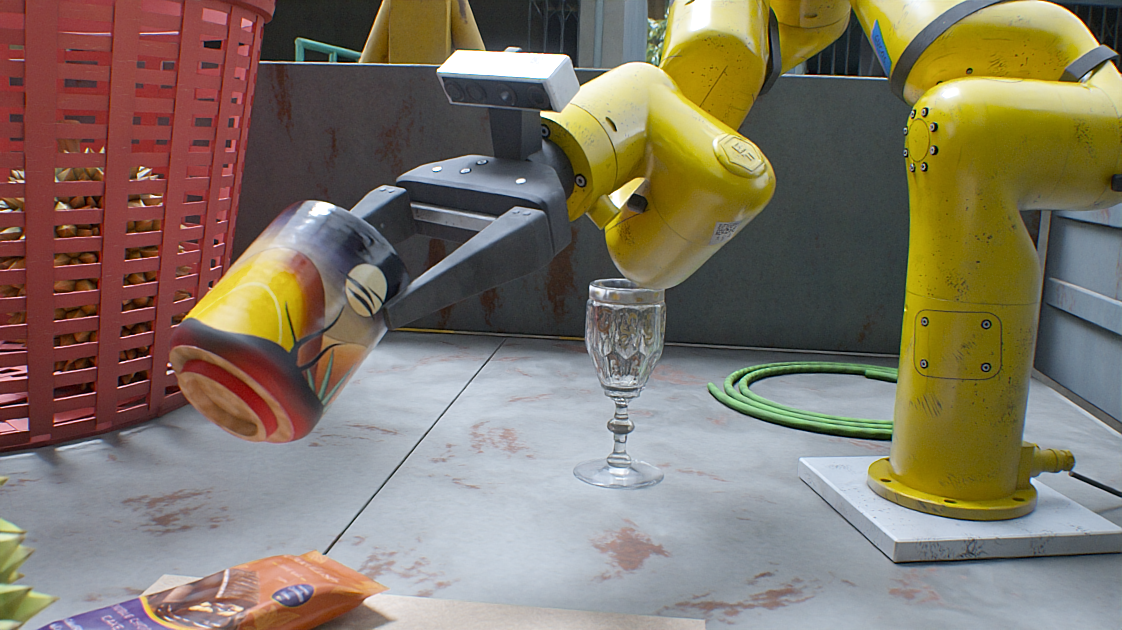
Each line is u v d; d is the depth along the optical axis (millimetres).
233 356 449
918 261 726
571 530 713
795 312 1346
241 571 559
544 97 579
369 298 495
